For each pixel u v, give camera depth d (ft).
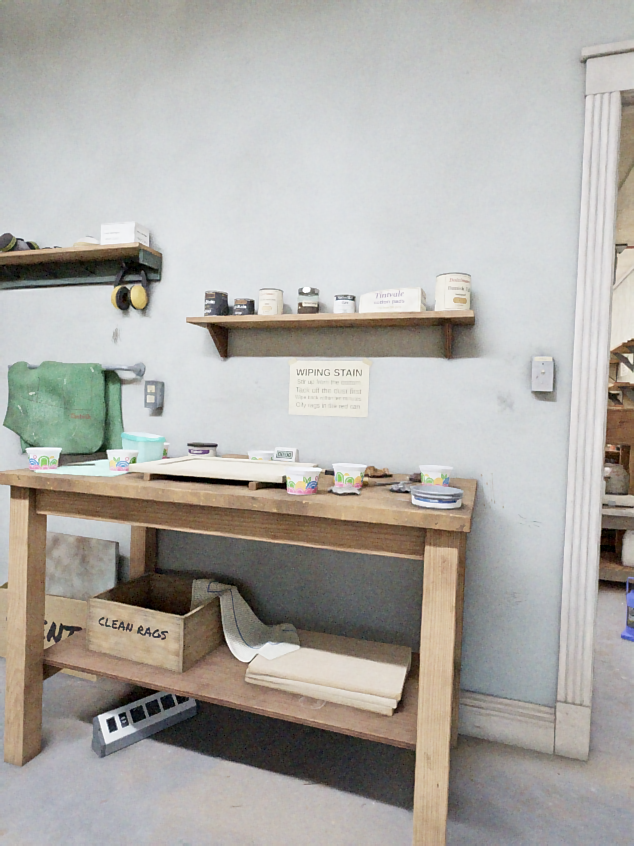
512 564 5.639
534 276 5.541
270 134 6.461
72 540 7.123
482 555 5.734
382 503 3.943
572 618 5.407
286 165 6.400
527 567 5.592
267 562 6.532
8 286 7.706
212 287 6.732
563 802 4.774
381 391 6.063
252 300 6.261
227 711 6.011
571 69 5.411
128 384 7.148
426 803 3.785
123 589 5.824
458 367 5.792
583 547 5.370
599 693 6.719
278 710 4.409
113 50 7.168
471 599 5.774
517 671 5.634
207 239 6.748
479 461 5.733
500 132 5.632
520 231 5.580
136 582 6.021
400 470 6.004
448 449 5.835
